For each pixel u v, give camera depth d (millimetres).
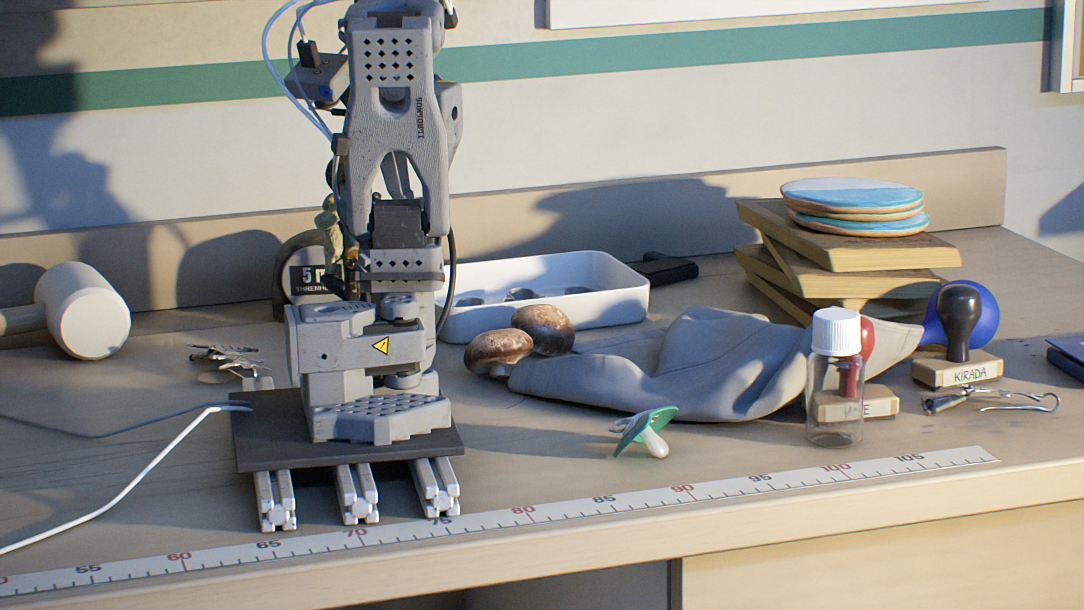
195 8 1595
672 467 1280
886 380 1435
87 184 1605
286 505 1186
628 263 1744
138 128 1605
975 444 1310
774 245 1591
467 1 1660
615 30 1704
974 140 1834
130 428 1323
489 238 1699
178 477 1278
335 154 1259
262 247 1642
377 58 1238
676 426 1352
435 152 1268
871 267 1517
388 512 1216
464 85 1677
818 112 1780
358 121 1257
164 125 1611
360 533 1184
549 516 1203
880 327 1383
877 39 1779
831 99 1781
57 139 1589
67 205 1604
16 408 1409
